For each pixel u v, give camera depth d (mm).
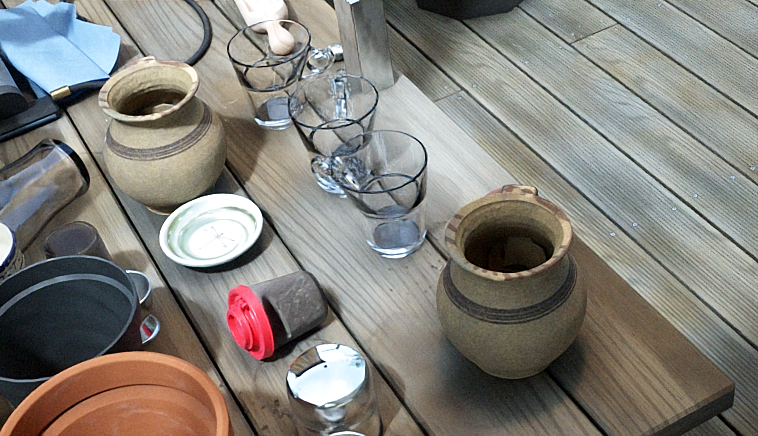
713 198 2295
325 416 829
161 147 1050
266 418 913
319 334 974
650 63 2662
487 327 852
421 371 929
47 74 1282
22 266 939
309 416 833
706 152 2402
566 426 870
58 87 1271
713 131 2451
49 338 937
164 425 811
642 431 858
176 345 985
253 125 1210
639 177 2370
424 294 993
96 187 1165
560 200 2347
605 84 2623
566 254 878
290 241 1066
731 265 2152
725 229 2225
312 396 828
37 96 1289
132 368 792
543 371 913
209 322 1001
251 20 1310
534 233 901
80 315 937
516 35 2818
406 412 901
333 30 1330
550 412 882
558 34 2801
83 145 1225
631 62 2675
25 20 1403
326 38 1319
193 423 793
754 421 1884
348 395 826
